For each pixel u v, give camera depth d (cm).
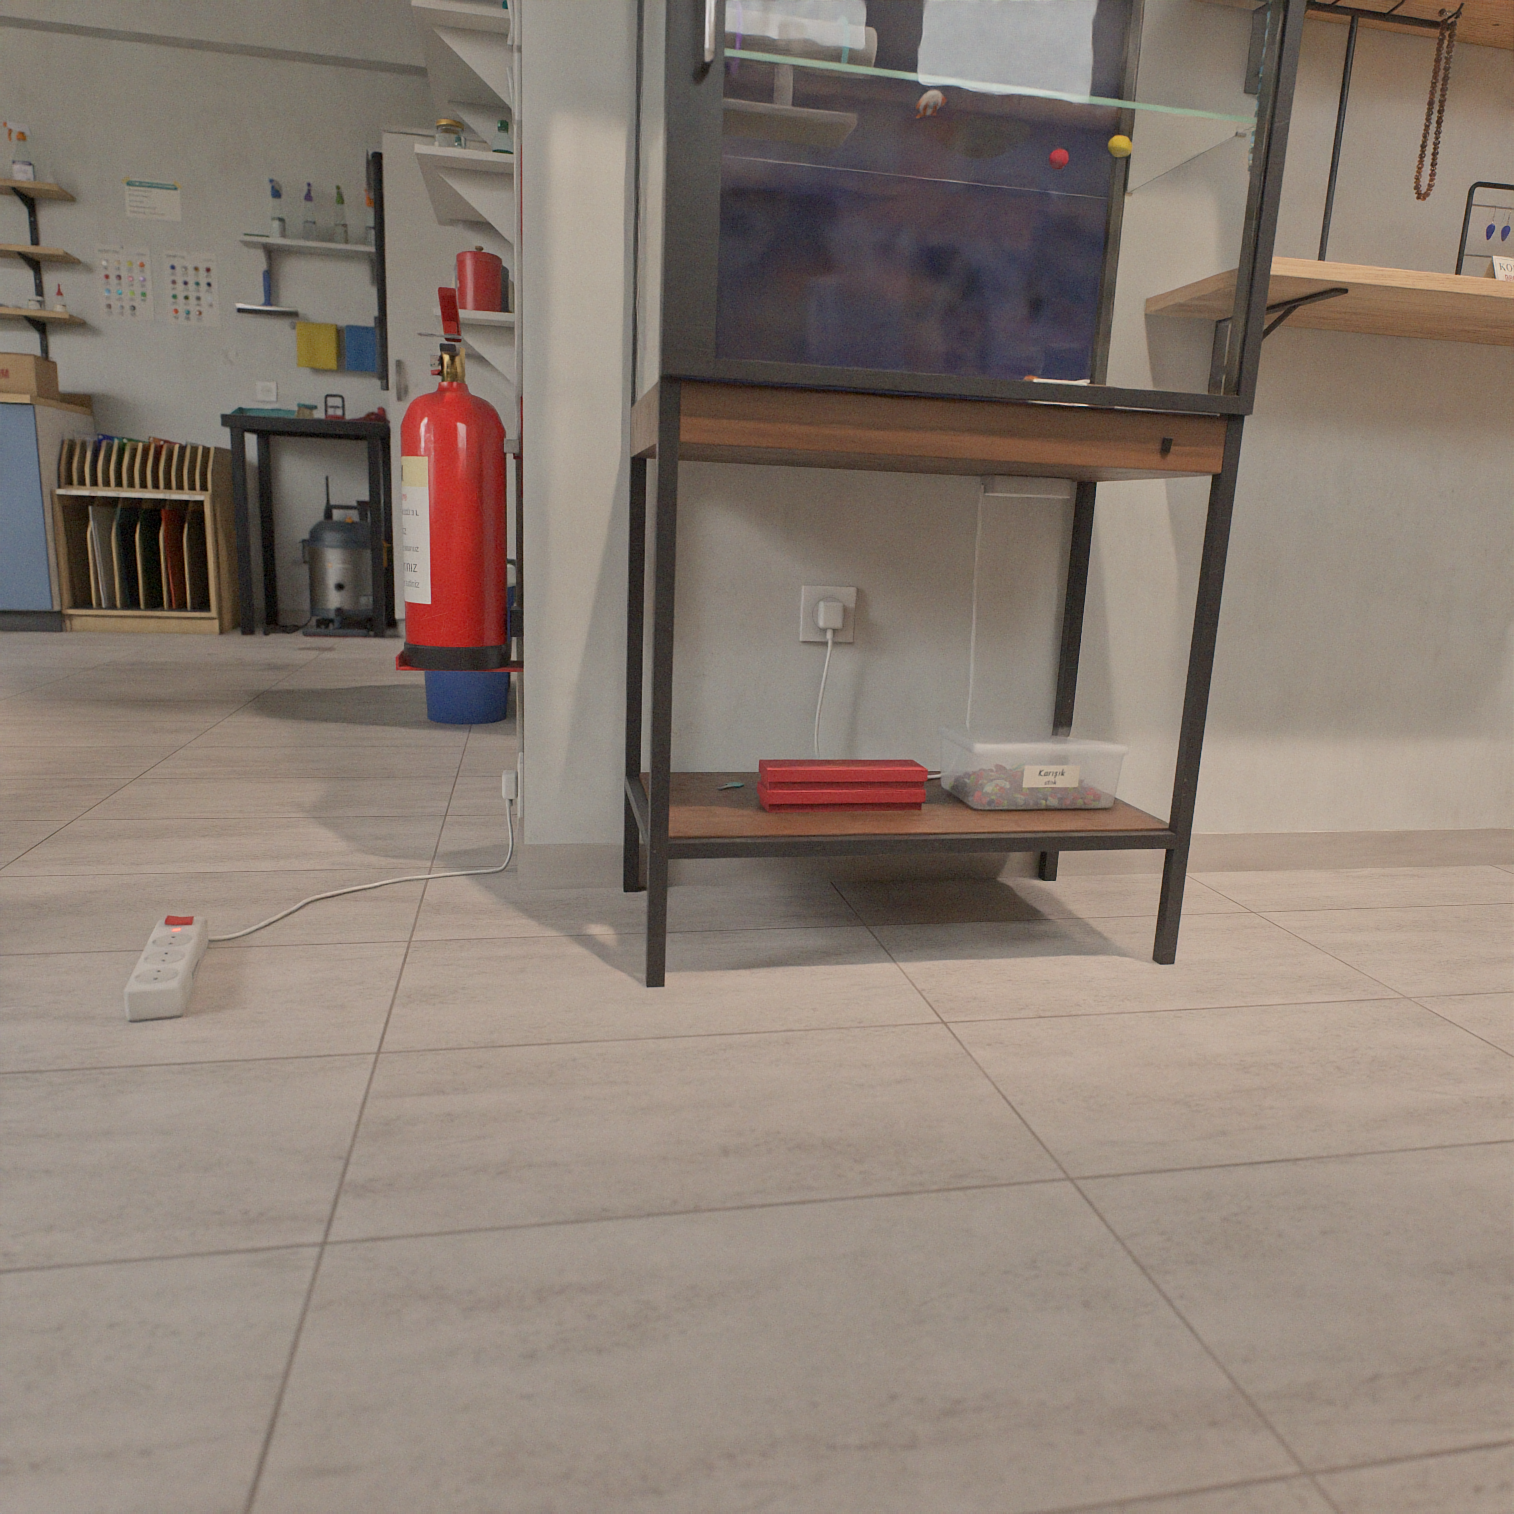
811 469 159.9
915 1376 73.0
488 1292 79.2
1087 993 135.3
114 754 237.8
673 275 113.7
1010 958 145.4
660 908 129.6
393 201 434.5
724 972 136.9
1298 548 178.3
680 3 108.5
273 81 459.7
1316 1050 122.7
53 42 441.8
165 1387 69.5
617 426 153.2
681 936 148.1
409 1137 98.2
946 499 164.8
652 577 158.6
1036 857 179.6
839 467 154.9
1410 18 149.4
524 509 153.1
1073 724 177.0
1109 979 139.9
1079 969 142.7
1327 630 182.6
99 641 418.0
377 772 231.8
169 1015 118.3
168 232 463.7
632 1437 67.3
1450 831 195.0
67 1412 67.3
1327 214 153.1
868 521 163.2
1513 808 197.9
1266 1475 66.5
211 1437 66.0
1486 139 169.8
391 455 454.1
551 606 156.7
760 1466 65.6
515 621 160.5
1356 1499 65.1
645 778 158.0
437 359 153.0
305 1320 75.7
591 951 141.7
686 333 115.2
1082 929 157.2
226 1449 65.2
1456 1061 121.5
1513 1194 96.7
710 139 111.6
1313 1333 78.6
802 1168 96.1
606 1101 105.6
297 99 462.8
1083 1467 66.5
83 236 457.9
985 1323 78.2
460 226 308.2
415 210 436.7
